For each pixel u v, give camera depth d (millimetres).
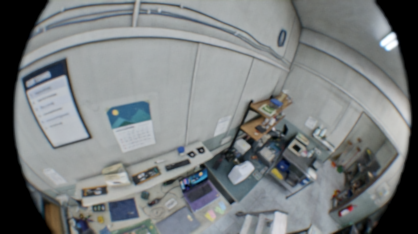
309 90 1558
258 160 1525
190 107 775
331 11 430
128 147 606
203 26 499
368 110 661
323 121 1430
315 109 1530
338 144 1199
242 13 567
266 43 908
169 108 679
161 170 735
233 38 663
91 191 374
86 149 390
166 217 722
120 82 406
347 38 591
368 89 619
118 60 349
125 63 378
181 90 663
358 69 687
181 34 446
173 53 501
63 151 262
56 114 196
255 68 1025
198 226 716
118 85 405
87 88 299
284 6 724
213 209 905
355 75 786
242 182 1209
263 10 635
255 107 1187
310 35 1186
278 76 1549
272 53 1075
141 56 410
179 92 662
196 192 986
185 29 458
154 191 918
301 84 1656
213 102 917
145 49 403
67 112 247
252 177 1286
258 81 1207
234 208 1495
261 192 1796
